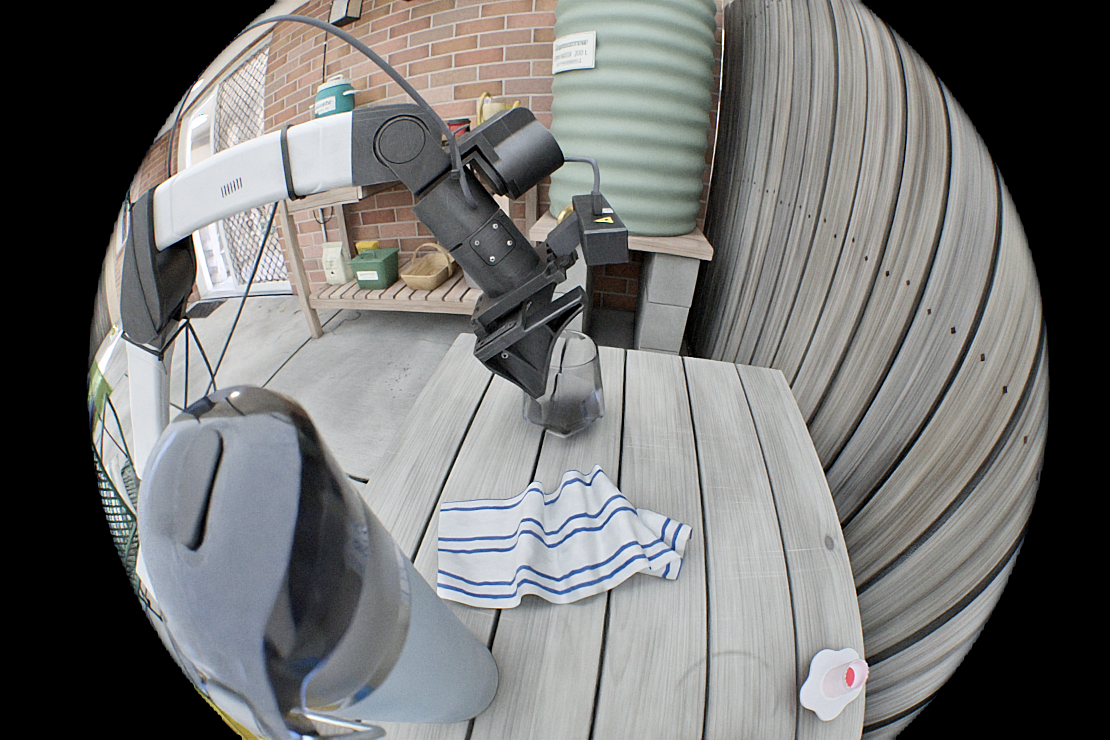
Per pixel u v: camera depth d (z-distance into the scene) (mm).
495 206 266
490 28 1009
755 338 878
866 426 399
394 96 1227
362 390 1296
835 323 504
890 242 340
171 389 1206
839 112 387
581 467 379
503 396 459
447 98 1243
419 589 99
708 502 344
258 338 1599
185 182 113
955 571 163
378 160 194
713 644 231
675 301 1130
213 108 1048
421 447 388
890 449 338
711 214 1369
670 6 556
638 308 1509
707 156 1292
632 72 709
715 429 425
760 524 320
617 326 1703
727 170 1110
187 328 209
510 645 234
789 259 680
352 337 1590
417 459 375
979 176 120
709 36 648
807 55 411
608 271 1715
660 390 478
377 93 1209
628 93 751
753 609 251
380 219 1658
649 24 603
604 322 1727
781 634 228
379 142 180
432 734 164
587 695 203
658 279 1092
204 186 129
